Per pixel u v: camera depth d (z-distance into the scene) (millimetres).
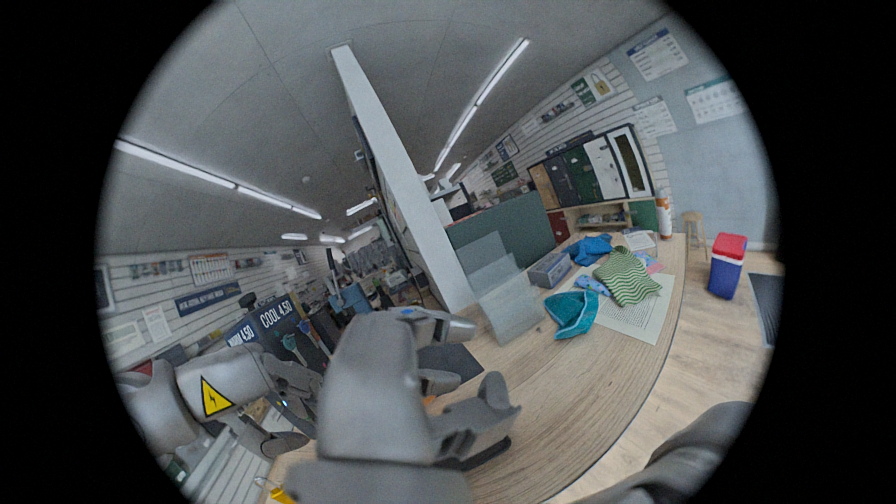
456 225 686
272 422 715
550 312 341
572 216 2311
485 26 424
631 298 209
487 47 669
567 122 1629
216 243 1033
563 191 2148
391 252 2718
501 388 89
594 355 186
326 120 988
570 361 209
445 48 656
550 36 405
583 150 1463
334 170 1883
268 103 429
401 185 549
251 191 1022
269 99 407
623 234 410
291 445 56
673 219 758
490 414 64
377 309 1044
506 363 284
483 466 115
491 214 714
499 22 367
